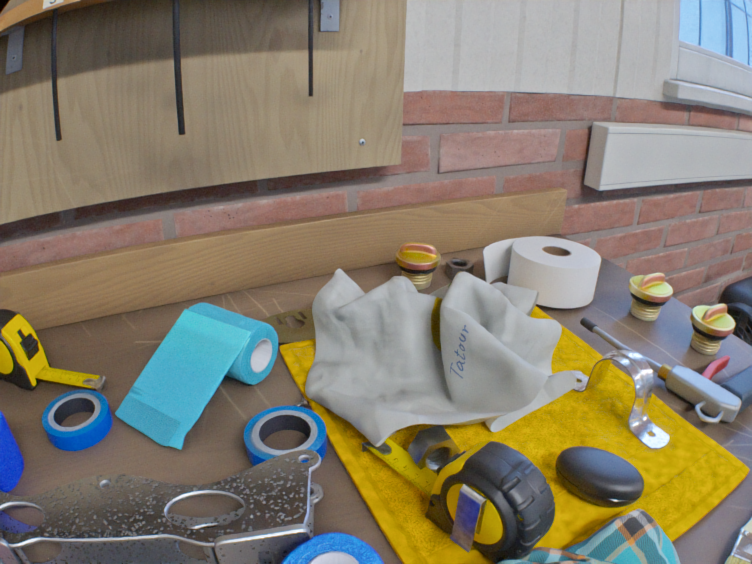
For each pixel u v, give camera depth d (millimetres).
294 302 585
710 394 415
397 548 308
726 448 383
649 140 778
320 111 542
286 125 532
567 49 685
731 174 940
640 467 364
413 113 628
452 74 629
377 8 516
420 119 635
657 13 727
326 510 338
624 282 657
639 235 936
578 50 690
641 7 707
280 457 335
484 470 279
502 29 629
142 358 479
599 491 325
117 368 462
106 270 522
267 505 295
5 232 468
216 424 407
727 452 373
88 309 529
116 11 404
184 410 393
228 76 483
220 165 520
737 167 942
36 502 271
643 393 394
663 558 273
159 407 398
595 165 768
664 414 421
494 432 404
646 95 793
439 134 660
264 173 545
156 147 482
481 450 295
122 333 515
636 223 919
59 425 365
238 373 431
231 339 428
